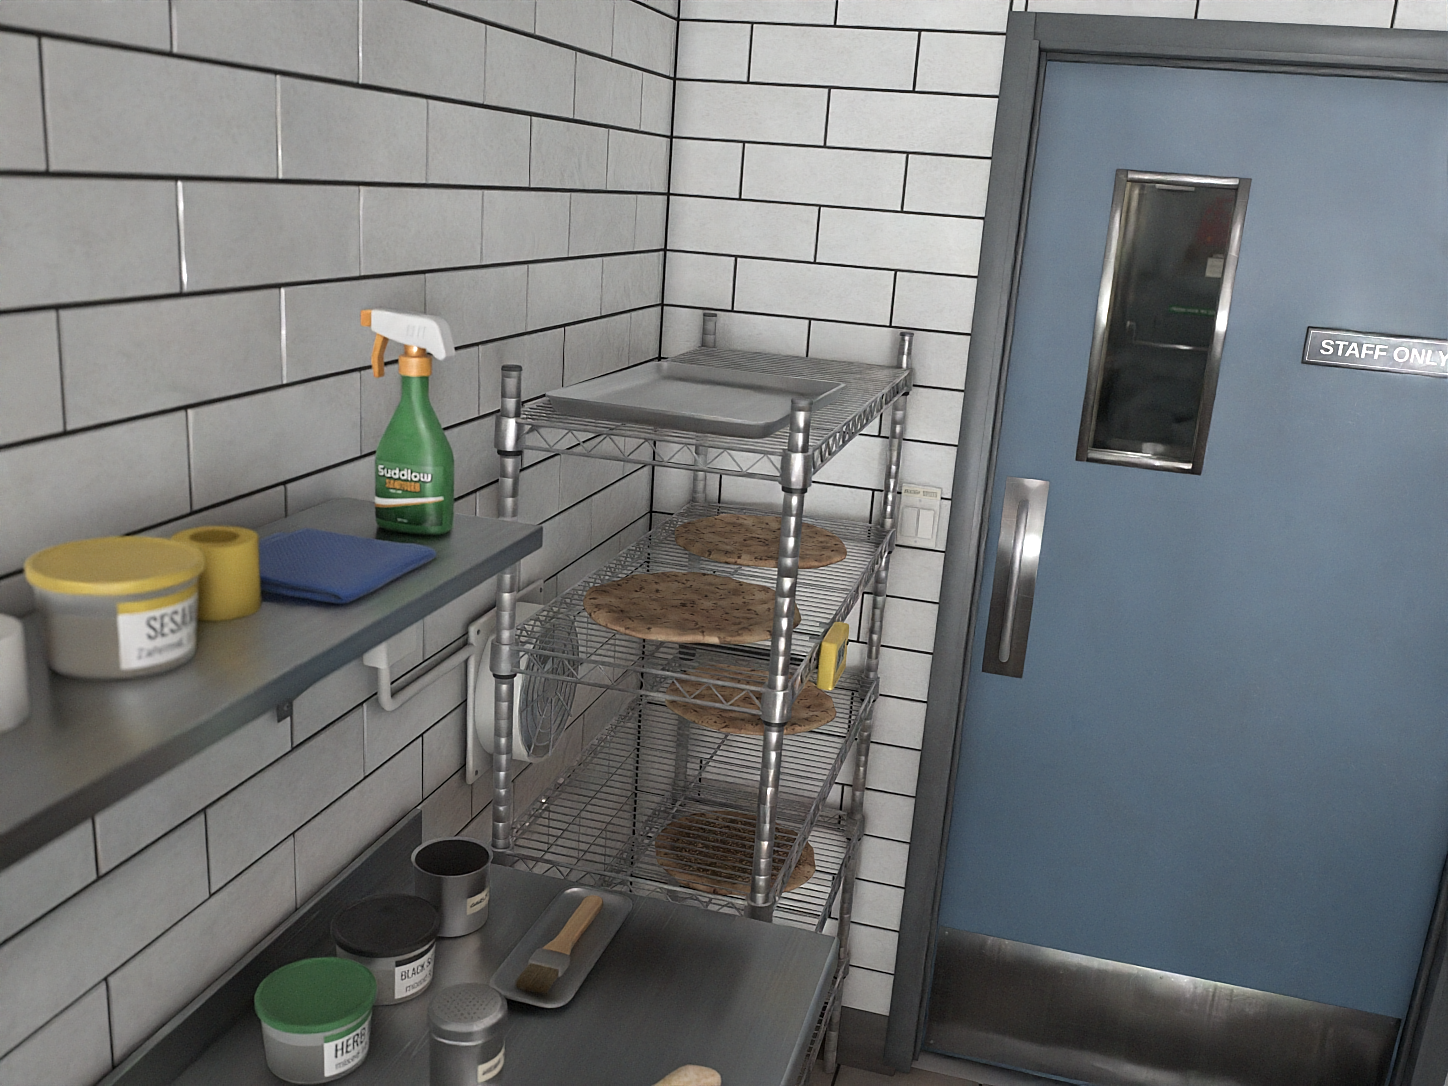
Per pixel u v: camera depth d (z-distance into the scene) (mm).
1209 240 8238
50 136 997
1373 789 2433
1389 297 2221
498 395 1843
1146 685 2500
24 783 765
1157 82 2235
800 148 2349
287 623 1057
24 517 1026
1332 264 2232
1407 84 2135
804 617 2572
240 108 1210
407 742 1719
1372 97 2153
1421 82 2129
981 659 2575
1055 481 2450
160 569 935
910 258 2346
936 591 2486
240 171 1224
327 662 1015
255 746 1380
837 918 2721
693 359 2263
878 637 2478
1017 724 2588
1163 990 2644
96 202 1053
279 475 1355
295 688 975
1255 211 2244
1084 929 2658
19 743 814
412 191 1535
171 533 1200
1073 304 2363
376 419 1529
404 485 1317
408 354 1296
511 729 1736
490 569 1286
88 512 1093
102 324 1079
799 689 1700
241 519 1301
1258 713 2456
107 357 1089
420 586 1173
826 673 1785
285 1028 1270
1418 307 2213
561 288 2009
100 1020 1195
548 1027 1414
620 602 1863
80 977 1161
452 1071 1270
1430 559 2307
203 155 1170
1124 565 2454
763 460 2514
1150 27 2143
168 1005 1293
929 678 2535
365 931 1436
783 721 1612
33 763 790
